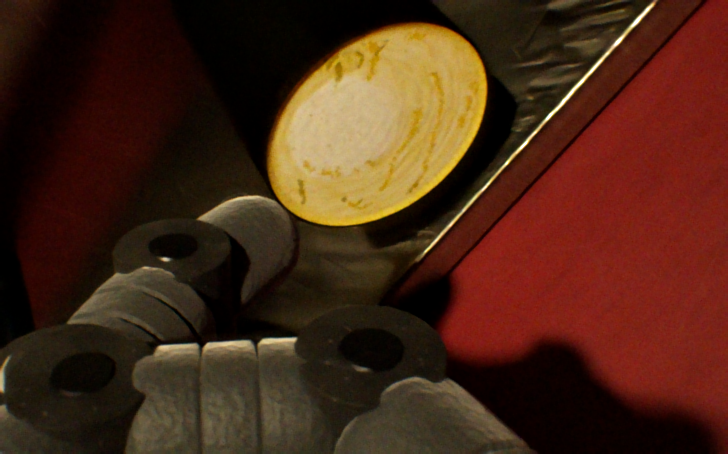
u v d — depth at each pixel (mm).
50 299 387
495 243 330
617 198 299
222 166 379
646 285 283
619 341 284
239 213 182
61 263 376
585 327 294
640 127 300
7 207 343
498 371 314
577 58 298
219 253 167
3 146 323
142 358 119
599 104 306
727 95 281
